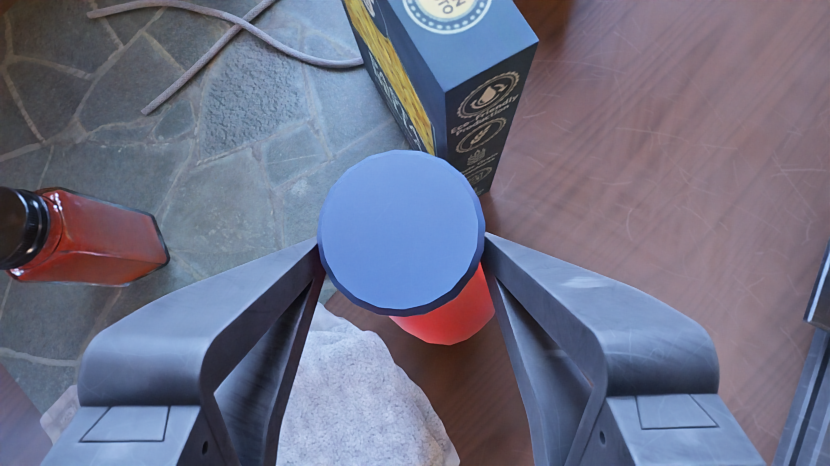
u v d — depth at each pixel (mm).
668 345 73
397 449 260
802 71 324
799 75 324
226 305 85
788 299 299
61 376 326
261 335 93
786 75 325
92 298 334
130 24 373
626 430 67
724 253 307
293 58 356
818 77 323
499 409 300
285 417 283
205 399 71
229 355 79
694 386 72
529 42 139
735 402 290
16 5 385
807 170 312
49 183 354
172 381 69
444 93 139
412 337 313
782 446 279
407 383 295
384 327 315
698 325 76
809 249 303
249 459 97
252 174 342
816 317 262
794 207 308
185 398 69
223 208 339
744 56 330
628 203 317
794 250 304
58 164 356
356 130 342
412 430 263
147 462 62
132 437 65
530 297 103
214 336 73
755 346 295
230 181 342
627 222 315
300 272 116
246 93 354
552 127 331
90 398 69
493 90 156
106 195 348
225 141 348
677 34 336
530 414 108
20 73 373
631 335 74
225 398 103
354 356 273
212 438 74
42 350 330
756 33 332
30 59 375
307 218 333
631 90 332
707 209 313
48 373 327
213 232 336
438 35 141
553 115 333
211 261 332
